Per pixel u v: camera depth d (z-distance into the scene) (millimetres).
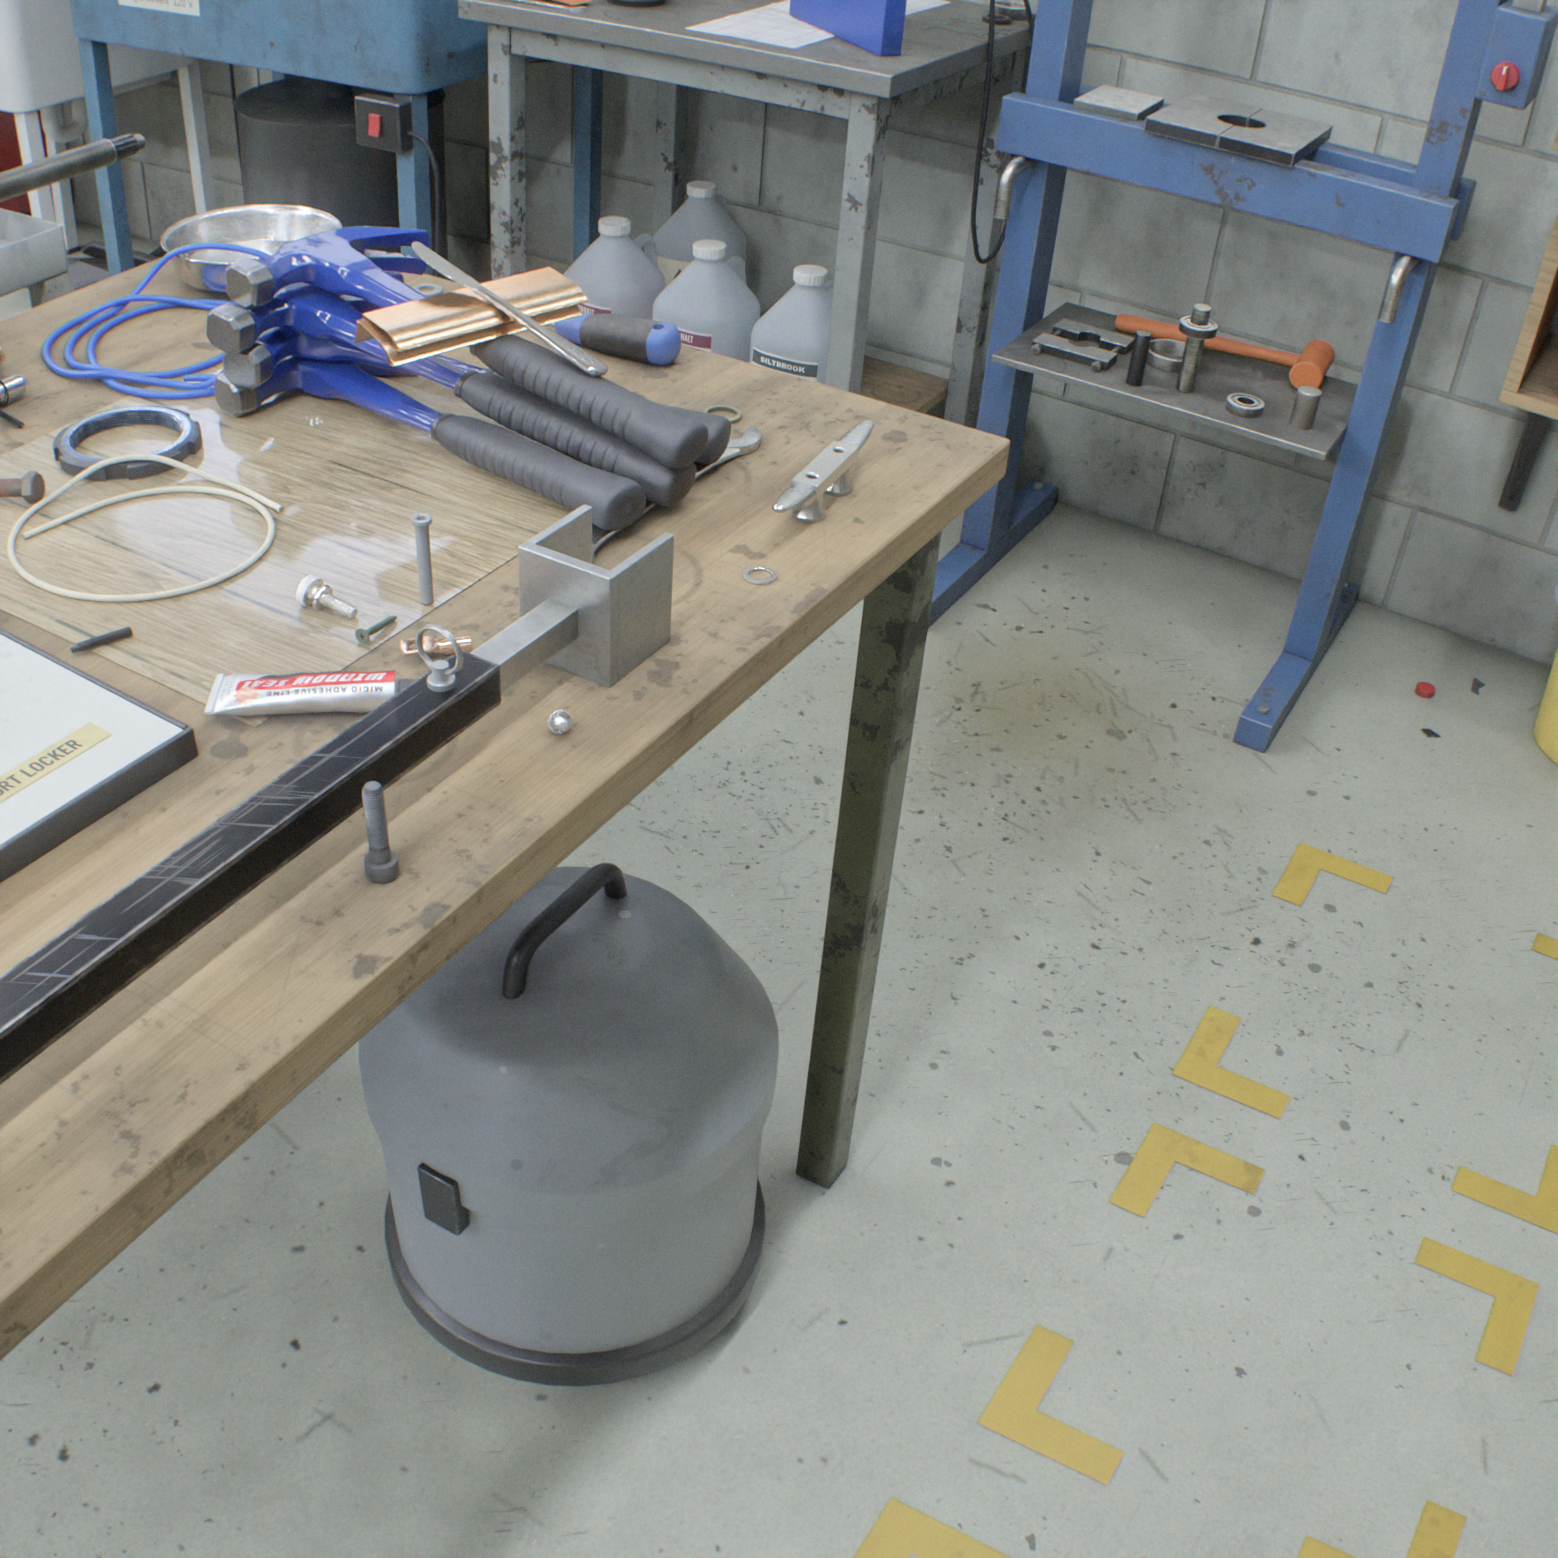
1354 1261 1644
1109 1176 1719
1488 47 1836
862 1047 1579
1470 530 2544
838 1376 1508
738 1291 1480
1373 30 2204
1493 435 2442
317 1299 1529
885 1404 1487
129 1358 1456
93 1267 615
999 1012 1903
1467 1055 1890
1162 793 2255
